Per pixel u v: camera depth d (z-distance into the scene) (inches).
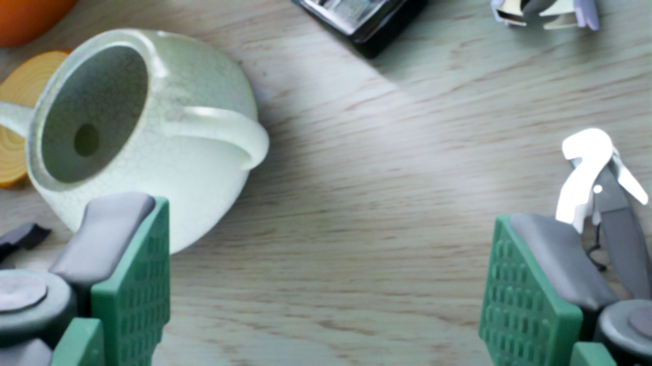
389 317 14.06
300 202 16.26
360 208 15.38
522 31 15.05
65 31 24.00
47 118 17.42
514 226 5.15
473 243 13.78
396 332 13.87
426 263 14.11
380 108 16.14
